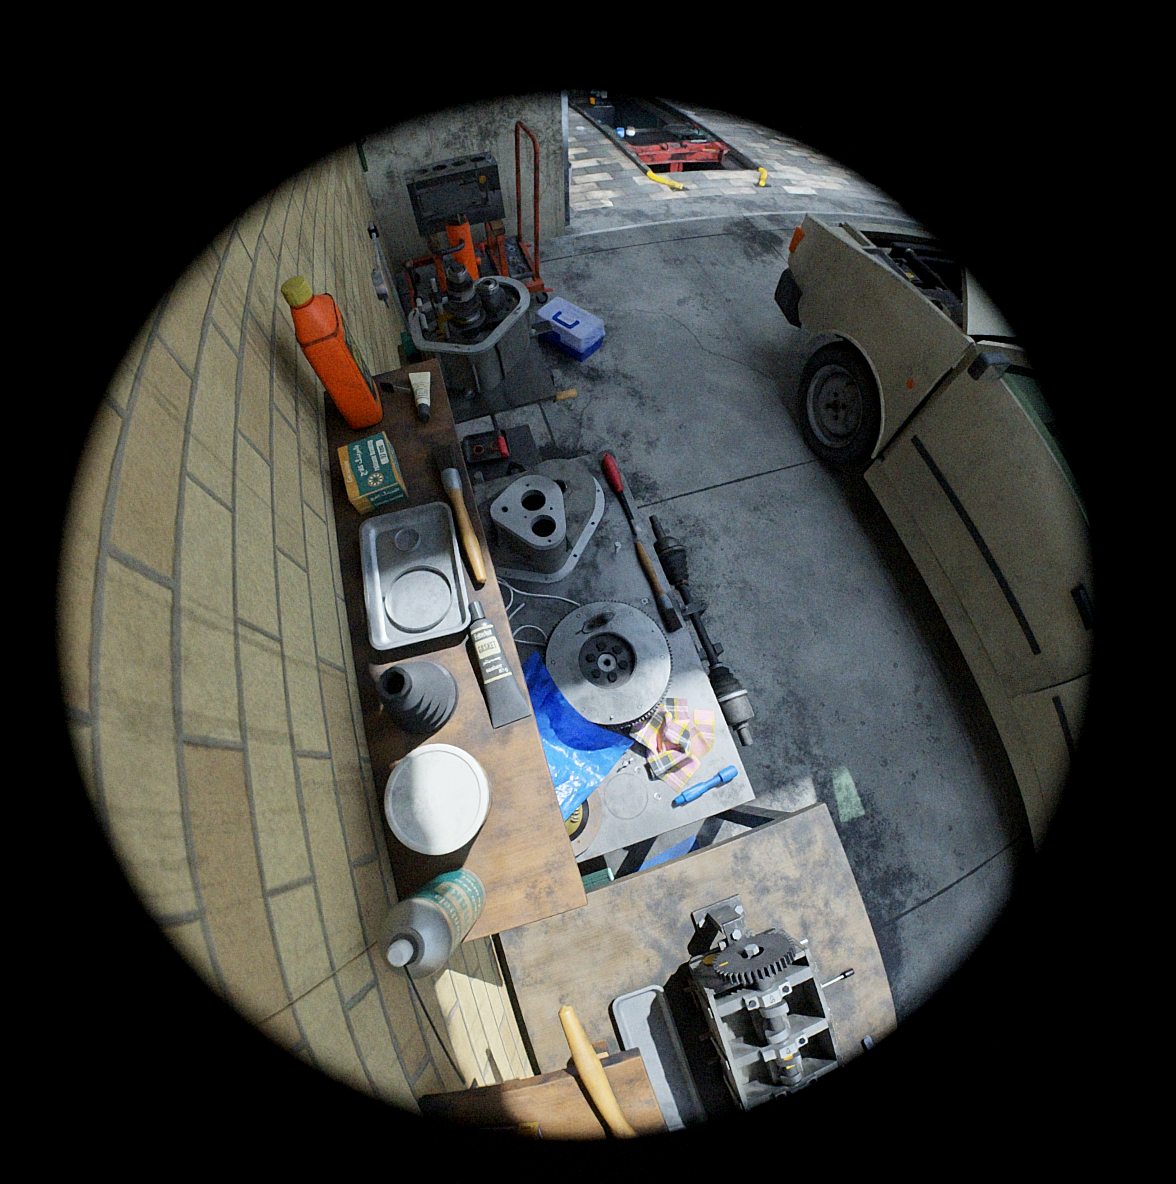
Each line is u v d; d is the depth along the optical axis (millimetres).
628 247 2701
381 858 486
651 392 2266
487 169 1881
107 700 211
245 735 329
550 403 2247
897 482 1668
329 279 956
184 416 342
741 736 1006
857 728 1704
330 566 595
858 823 1587
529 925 750
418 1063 382
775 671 1785
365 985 362
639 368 2323
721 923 679
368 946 395
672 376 2304
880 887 1507
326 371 589
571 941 741
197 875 235
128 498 261
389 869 496
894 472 1666
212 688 307
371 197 2173
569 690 894
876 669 1781
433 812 447
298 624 466
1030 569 1209
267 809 327
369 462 638
